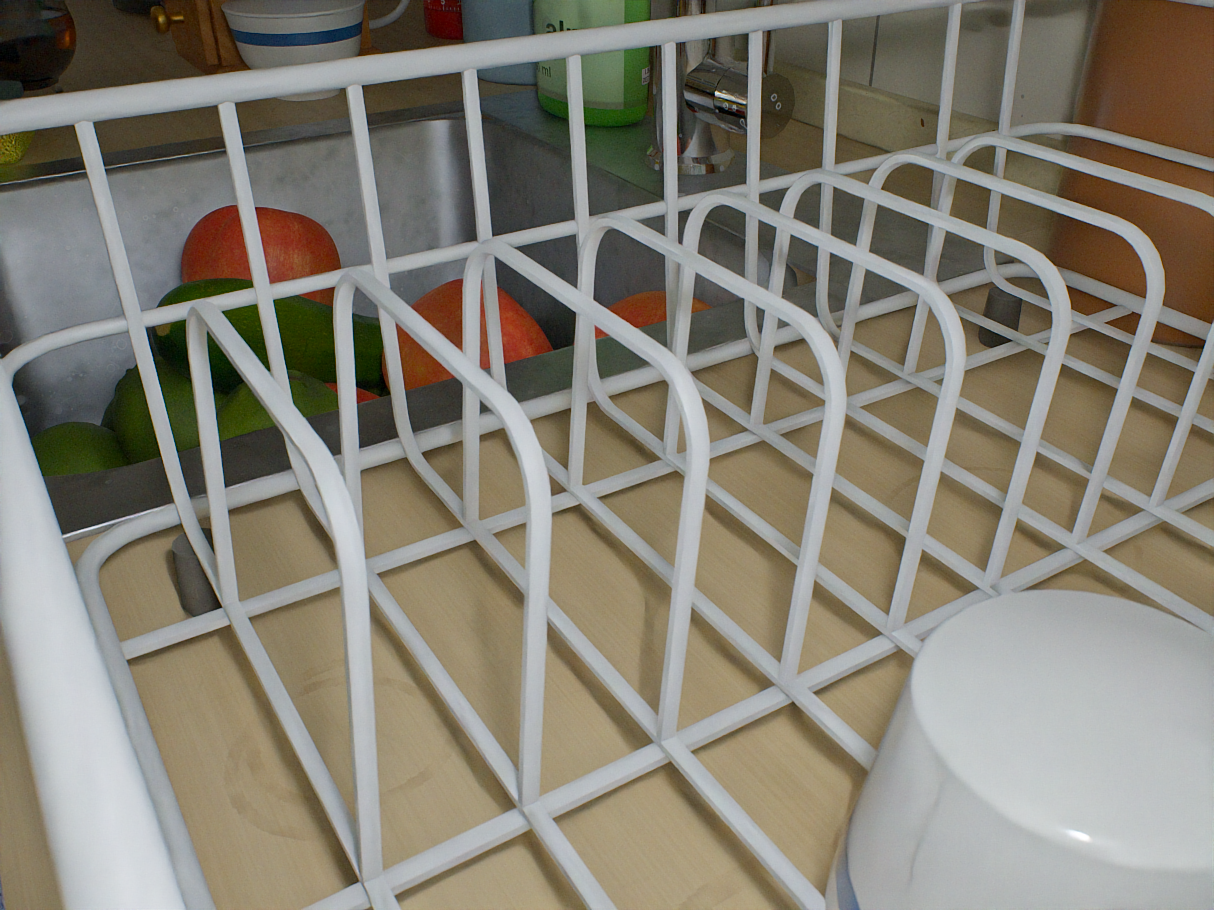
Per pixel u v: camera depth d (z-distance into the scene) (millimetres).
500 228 699
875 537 307
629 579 292
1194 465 338
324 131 655
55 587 89
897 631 238
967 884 141
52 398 627
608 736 244
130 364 642
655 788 231
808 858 216
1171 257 391
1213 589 287
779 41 684
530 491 167
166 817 195
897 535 308
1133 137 376
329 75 254
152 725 248
